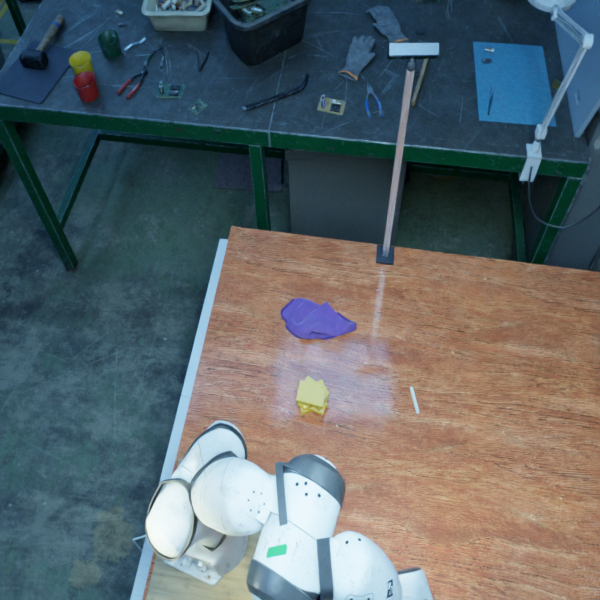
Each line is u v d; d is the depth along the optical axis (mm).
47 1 2444
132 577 2122
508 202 3001
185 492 1091
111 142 3297
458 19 2313
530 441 1544
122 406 2468
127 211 3029
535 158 1910
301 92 2108
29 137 3334
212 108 2074
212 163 3194
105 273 2828
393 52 1319
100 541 2189
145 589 1381
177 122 2043
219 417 1599
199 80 2156
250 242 1910
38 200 2479
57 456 2362
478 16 2320
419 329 1727
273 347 1707
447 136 1974
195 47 2259
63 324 2684
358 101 2076
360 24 2310
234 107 2074
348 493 1485
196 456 1118
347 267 1849
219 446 1105
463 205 2997
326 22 2323
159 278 2805
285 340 1718
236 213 3005
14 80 2174
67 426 2427
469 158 1959
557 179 2258
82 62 2190
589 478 1491
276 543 852
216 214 3004
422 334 1718
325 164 2359
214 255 2868
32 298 2762
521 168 1956
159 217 3003
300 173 2392
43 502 2268
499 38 2244
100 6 2416
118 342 2628
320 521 869
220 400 1625
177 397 2483
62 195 3097
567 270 1824
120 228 2971
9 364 2583
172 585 1375
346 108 2058
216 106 2079
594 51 1919
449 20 2310
